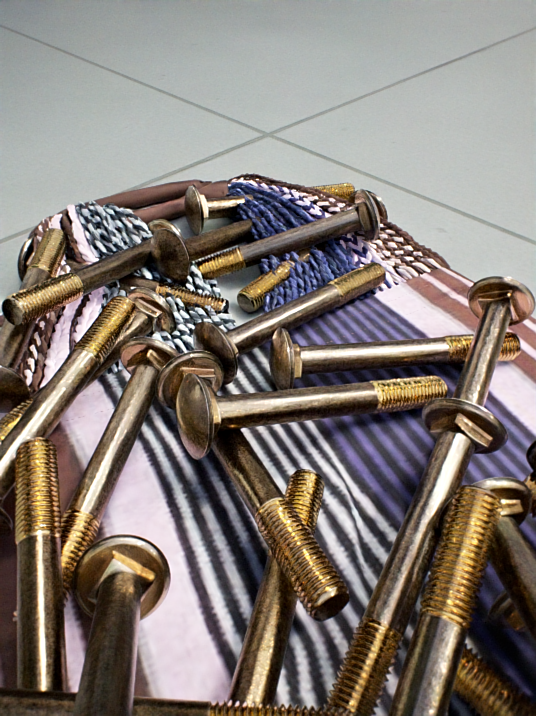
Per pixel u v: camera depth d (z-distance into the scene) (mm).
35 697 197
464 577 215
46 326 400
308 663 251
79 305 422
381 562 287
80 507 281
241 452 288
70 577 263
